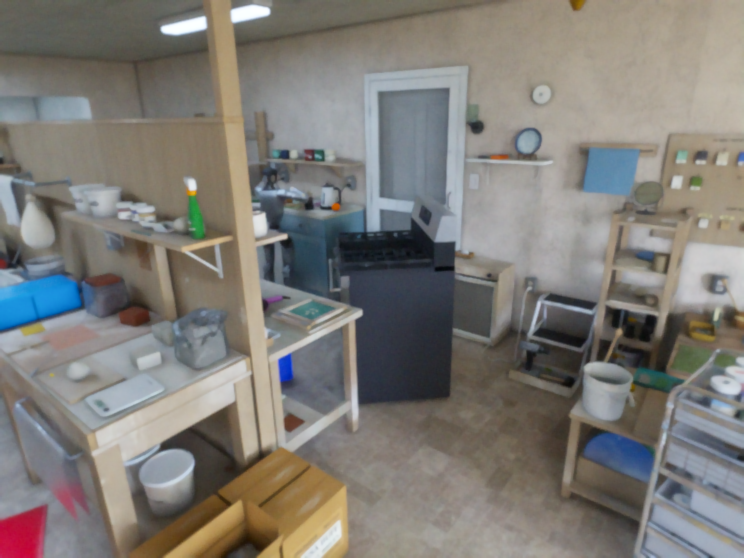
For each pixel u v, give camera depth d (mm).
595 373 2143
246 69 5105
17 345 2089
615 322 3132
